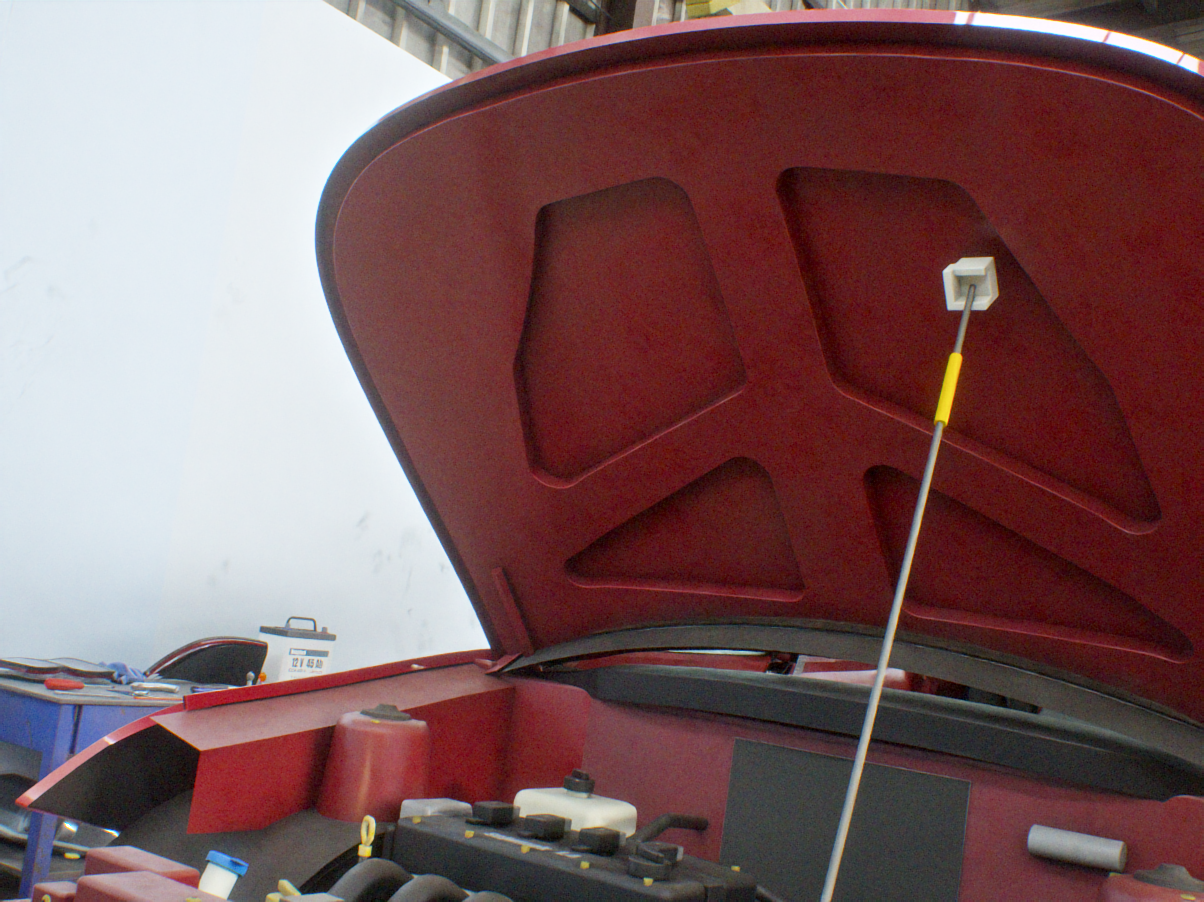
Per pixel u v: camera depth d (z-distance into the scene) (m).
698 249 1.877
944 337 1.758
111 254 4.238
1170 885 1.427
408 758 2.048
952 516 1.926
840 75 1.557
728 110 1.671
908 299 1.754
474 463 2.267
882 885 2.020
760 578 2.203
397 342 2.177
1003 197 1.552
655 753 2.275
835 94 1.581
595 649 2.317
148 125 4.324
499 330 2.080
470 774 2.367
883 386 1.857
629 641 2.292
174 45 4.388
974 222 1.633
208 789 1.918
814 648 2.070
